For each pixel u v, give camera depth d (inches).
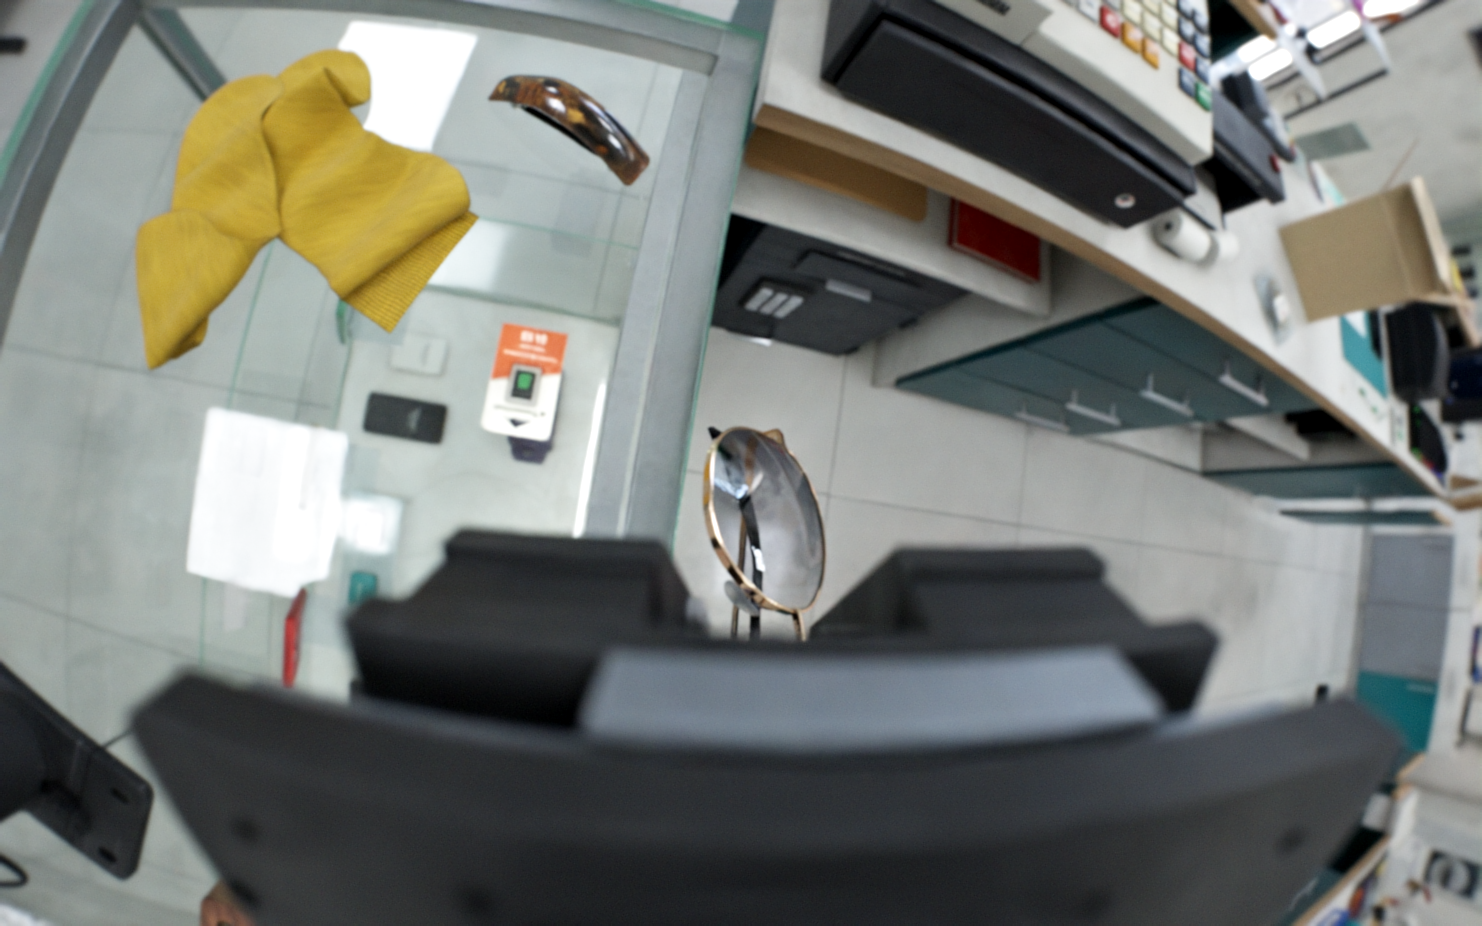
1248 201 21.39
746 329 49.85
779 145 27.14
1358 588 97.59
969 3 12.77
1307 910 31.31
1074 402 41.37
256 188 8.68
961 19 13.36
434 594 2.07
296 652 16.95
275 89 8.87
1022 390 44.91
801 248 33.30
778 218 27.57
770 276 37.92
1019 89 14.24
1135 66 14.11
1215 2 21.60
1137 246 20.50
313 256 9.35
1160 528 68.42
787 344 52.66
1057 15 13.10
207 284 8.10
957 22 13.29
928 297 37.12
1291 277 26.13
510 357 23.66
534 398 23.90
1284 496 68.65
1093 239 19.56
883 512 54.92
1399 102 61.71
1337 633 92.23
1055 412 49.59
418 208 9.48
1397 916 35.21
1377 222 20.07
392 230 9.37
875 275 34.62
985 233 30.73
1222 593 73.64
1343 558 93.50
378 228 9.47
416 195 9.58
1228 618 74.22
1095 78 14.15
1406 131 66.54
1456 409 39.53
